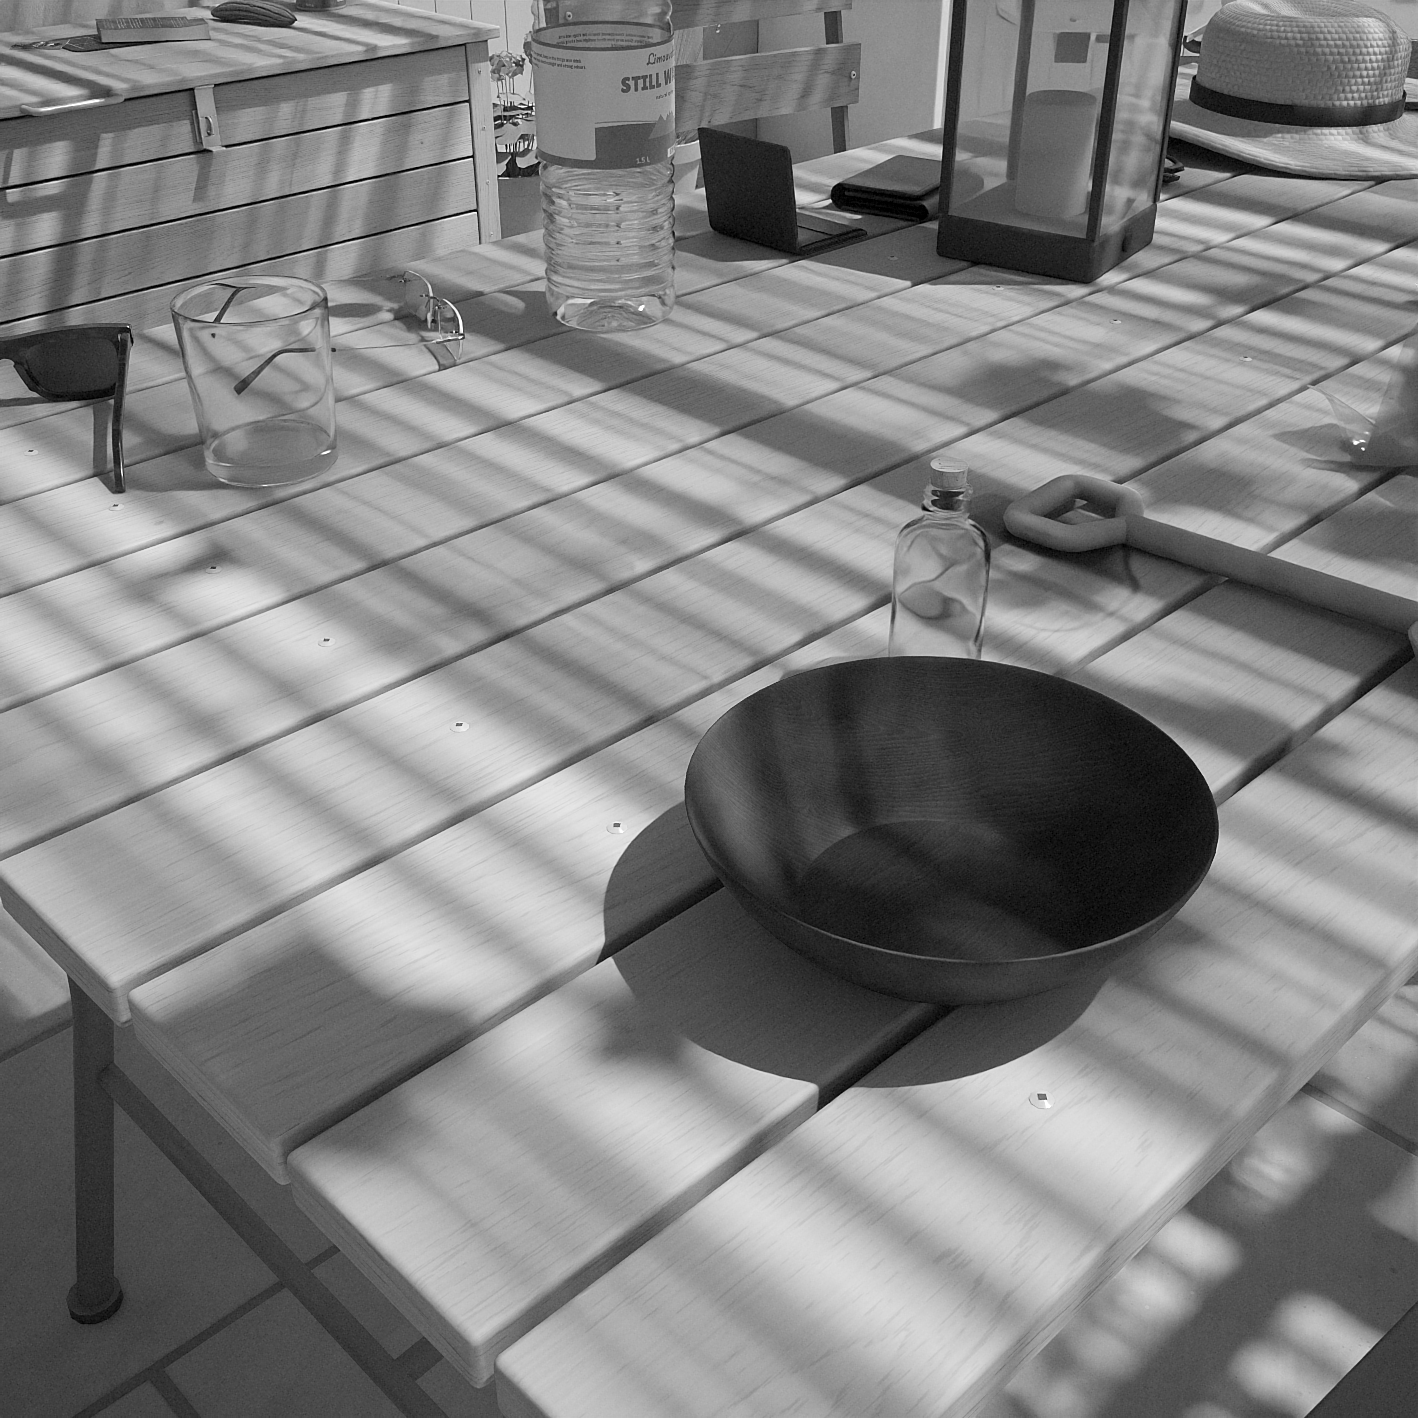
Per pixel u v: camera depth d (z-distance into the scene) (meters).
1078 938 0.568
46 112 2.442
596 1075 0.516
